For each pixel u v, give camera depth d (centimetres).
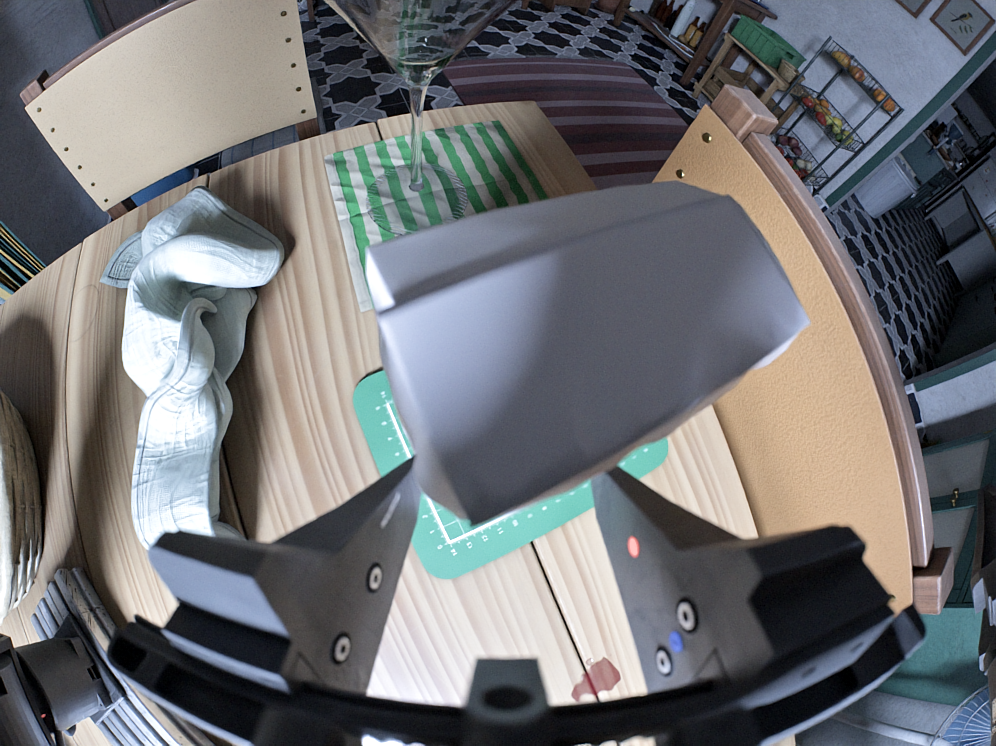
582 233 7.9
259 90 38.9
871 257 175.0
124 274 21.4
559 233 7.9
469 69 148.7
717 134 22.2
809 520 23.1
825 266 18.9
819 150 147.8
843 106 118.2
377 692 17.5
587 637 20.5
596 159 138.9
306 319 23.9
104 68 19.6
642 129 153.3
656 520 7.8
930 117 71.6
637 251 7.6
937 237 274.3
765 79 155.8
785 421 24.6
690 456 25.3
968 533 46.3
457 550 20.9
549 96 149.5
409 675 18.2
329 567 6.4
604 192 9.7
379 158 28.9
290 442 21.4
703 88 170.8
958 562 42.6
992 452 58.2
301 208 26.4
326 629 6.0
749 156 20.5
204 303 18.7
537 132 32.9
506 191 29.6
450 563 20.6
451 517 21.5
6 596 7.3
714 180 24.4
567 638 20.4
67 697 6.1
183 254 17.2
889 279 174.7
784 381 24.0
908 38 56.4
